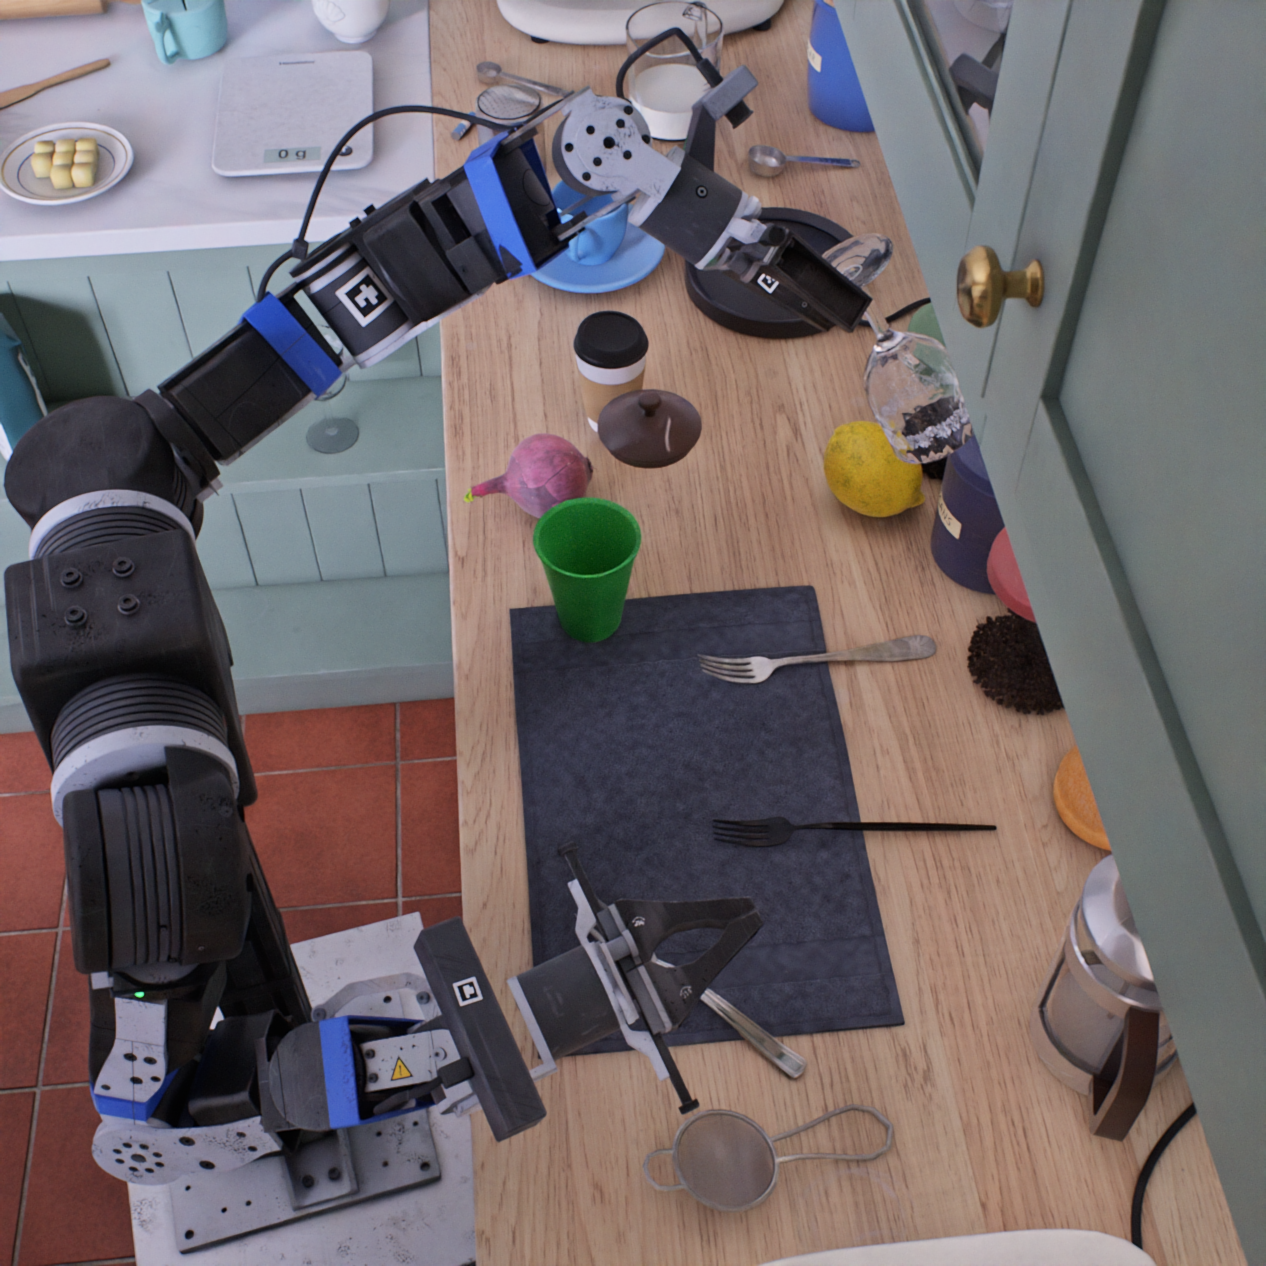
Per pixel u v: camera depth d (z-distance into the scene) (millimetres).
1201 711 566
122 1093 978
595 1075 1105
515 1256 1029
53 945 2178
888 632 1346
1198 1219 1043
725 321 1576
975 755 1269
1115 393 624
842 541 1409
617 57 1879
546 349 1565
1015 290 676
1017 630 1318
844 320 1057
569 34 1875
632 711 1291
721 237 1030
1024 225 691
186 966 928
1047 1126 1082
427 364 2115
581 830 1222
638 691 1303
